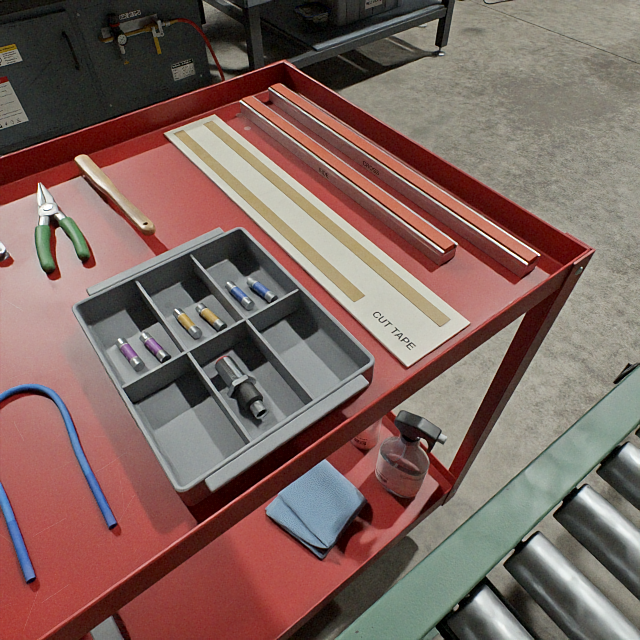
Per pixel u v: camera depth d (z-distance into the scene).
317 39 2.306
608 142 2.176
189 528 0.368
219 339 0.448
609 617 0.405
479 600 0.411
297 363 0.455
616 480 0.500
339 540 0.966
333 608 1.068
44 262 0.532
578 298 1.611
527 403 1.372
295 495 0.999
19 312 0.505
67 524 0.372
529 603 1.068
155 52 2.106
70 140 0.656
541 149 2.152
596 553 0.458
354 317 0.491
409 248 0.555
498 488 1.225
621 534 0.448
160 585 0.921
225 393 0.436
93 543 0.363
